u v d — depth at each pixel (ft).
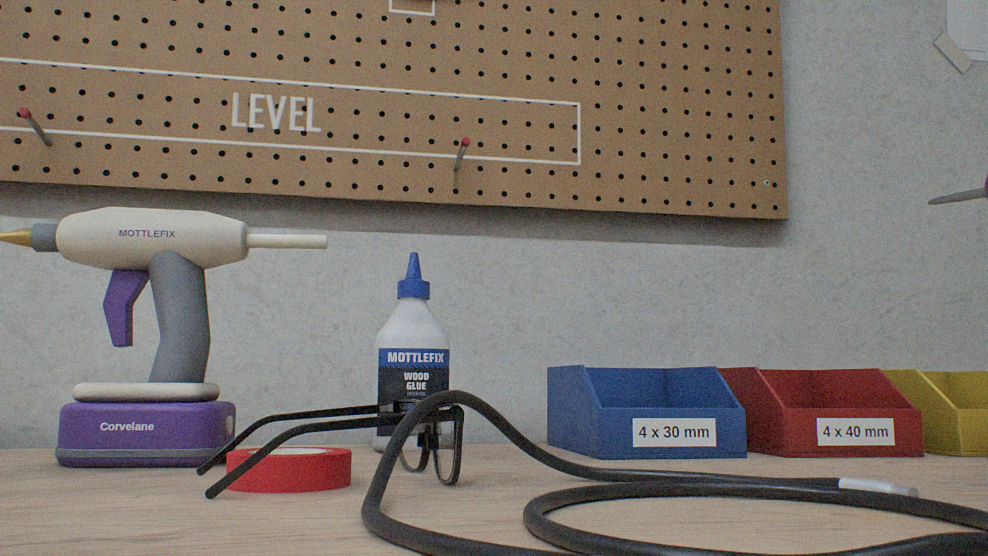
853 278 3.102
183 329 1.974
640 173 2.906
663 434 2.157
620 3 2.975
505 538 1.034
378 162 2.726
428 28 2.820
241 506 1.293
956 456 2.334
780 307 3.028
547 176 2.836
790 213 3.085
